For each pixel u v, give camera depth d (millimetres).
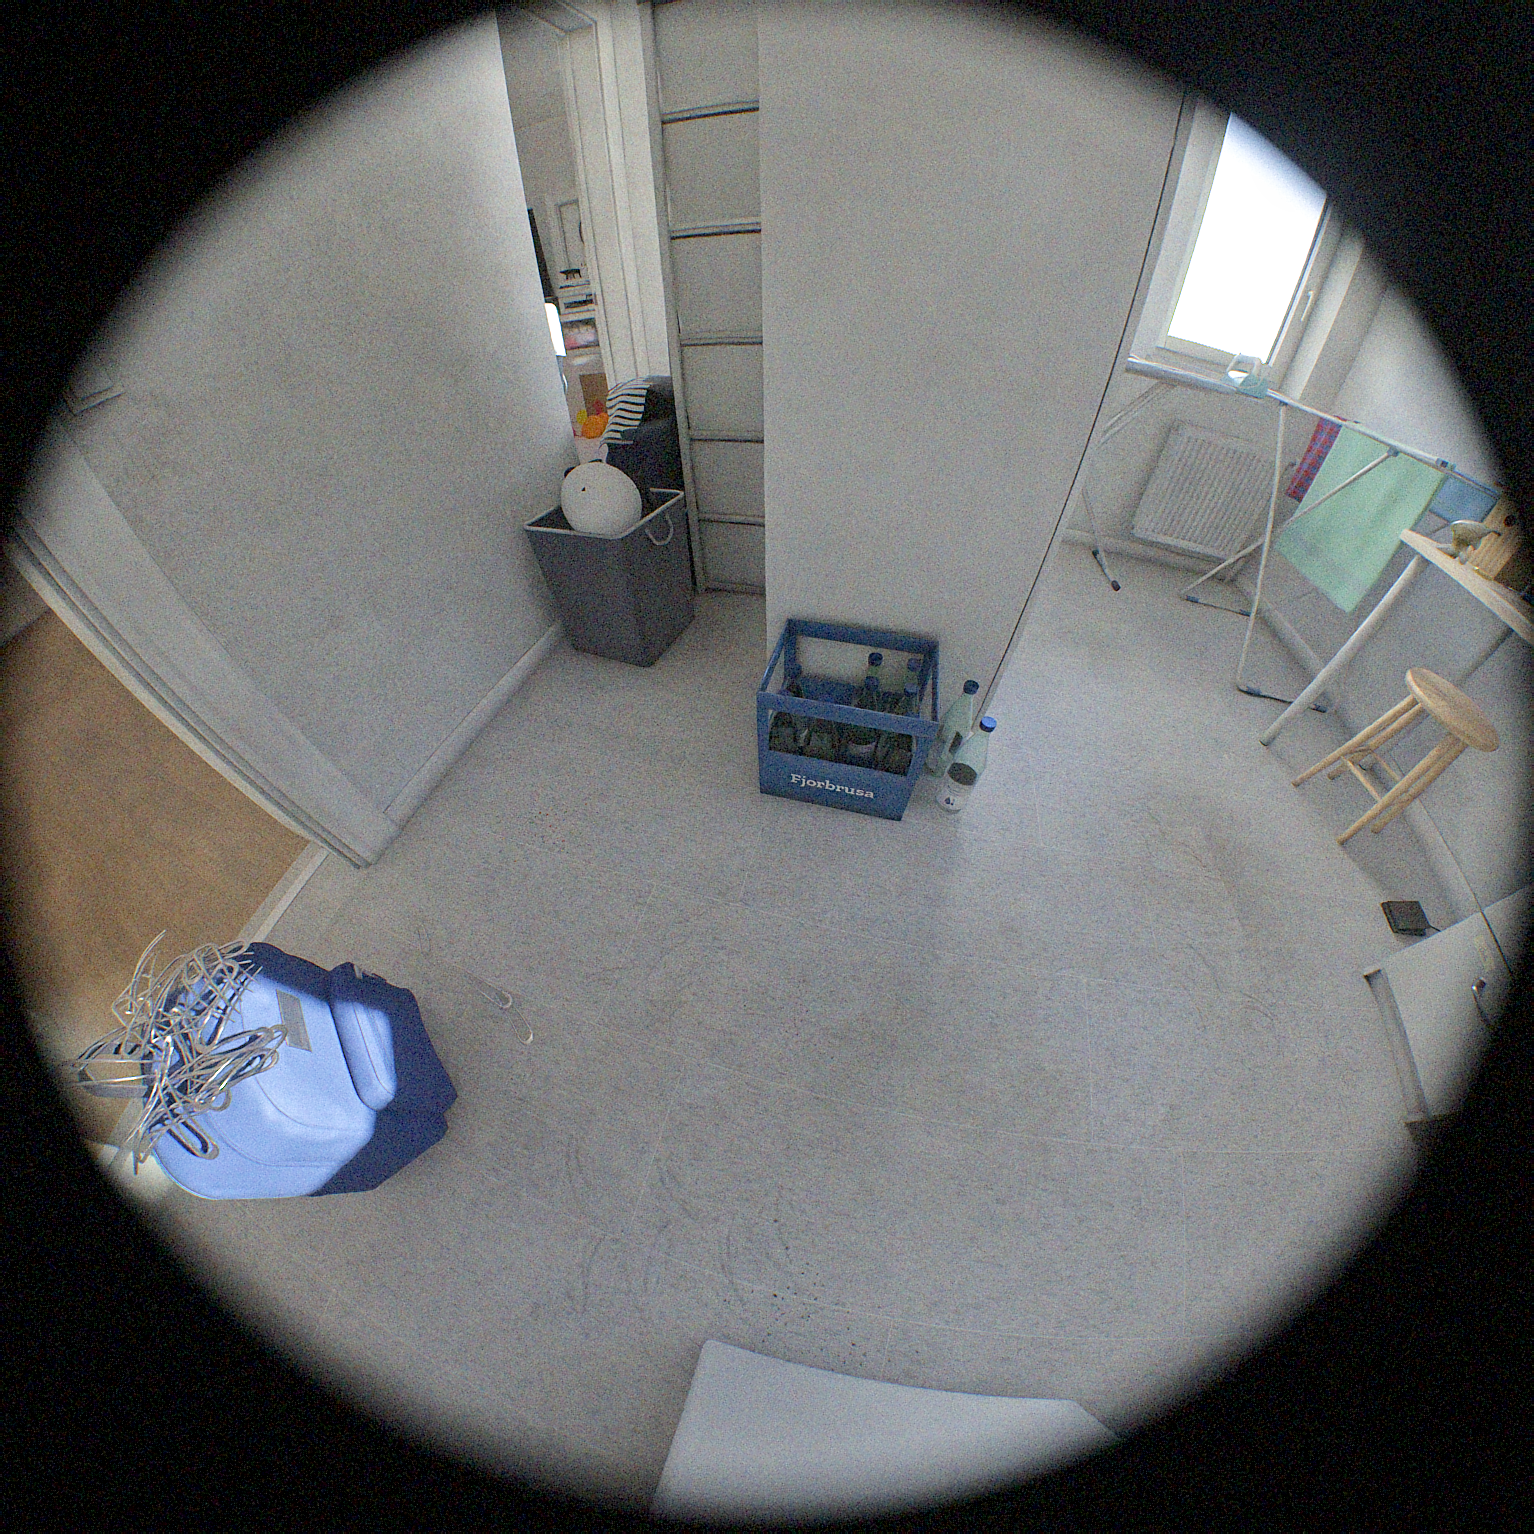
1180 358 1513
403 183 591
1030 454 676
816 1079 718
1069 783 1128
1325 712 1307
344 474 742
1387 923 778
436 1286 475
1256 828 1003
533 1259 522
